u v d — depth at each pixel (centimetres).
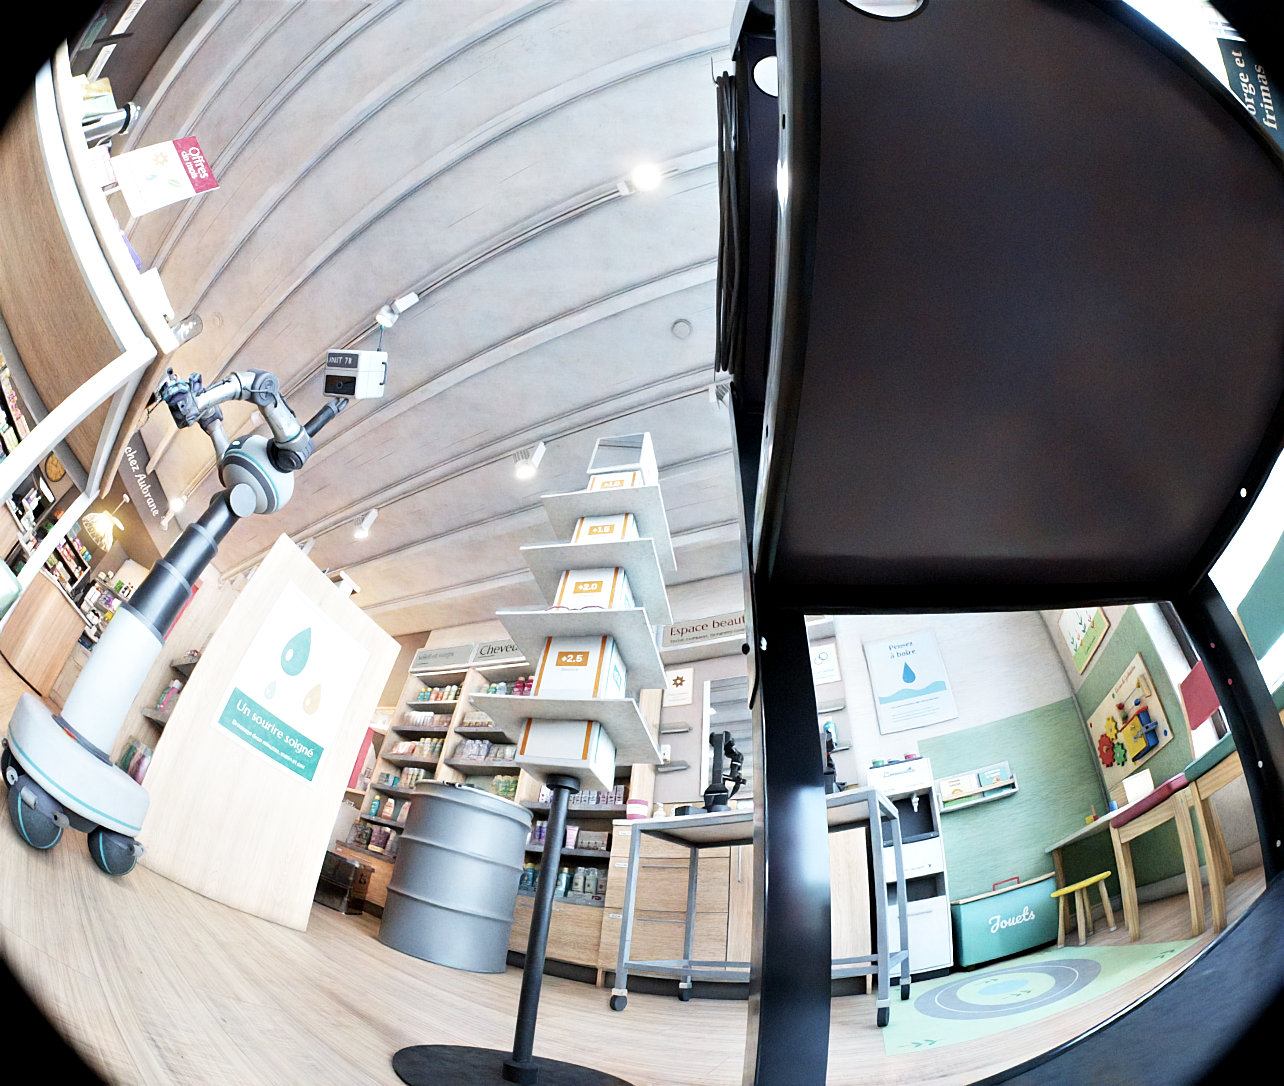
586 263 219.6
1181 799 52.9
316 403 284.3
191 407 62.1
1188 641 104.6
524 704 81.4
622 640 98.0
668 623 125.1
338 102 140.4
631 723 82.7
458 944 137.8
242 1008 26.0
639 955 158.0
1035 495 34.5
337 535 382.5
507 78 146.1
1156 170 12.3
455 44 122.0
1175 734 98.2
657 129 167.4
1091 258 19.6
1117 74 8.4
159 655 138.2
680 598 375.8
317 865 112.9
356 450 313.5
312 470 329.4
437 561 393.9
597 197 181.9
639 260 217.2
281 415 91.9
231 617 115.0
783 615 42.8
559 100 150.1
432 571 404.3
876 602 43.0
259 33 82.3
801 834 28.3
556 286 229.2
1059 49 9.5
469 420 292.4
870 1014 84.5
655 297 219.5
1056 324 23.9
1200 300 17.3
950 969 126.0
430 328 247.0
